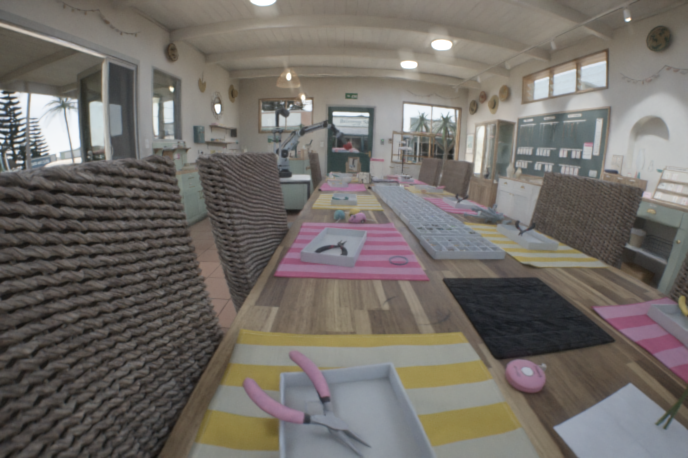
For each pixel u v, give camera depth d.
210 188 0.457
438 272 0.575
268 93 5.933
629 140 2.024
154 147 3.060
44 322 0.130
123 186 0.226
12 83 2.202
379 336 0.363
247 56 4.071
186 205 3.361
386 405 0.246
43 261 0.136
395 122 6.208
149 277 0.252
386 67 5.101
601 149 2.415
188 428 0.205
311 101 6.076
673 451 0.127
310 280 0.528
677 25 1.152
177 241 0.302
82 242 0.174
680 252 1.294
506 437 0.198
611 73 2.068
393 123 6.216
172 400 0.251
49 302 0.141
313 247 0.693
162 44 2.804
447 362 0.309
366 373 0.278
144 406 0.207
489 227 0.968
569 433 0.187
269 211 0.781
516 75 3.962
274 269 0.571
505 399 0.245
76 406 0.142
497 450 0.187
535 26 2.451
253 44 3.826
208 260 2.451
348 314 0.418
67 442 0.118
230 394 0.251
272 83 5.857
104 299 0.191
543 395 0.241
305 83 5.882
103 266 0.200
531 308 0.414
